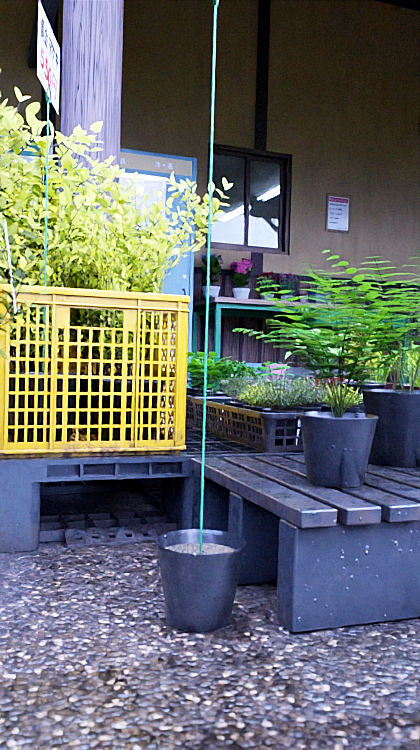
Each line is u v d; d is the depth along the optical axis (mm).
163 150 5615
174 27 5614
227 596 854
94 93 2527
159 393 1275
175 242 1336
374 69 6261
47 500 1590
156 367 1480
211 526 1202
